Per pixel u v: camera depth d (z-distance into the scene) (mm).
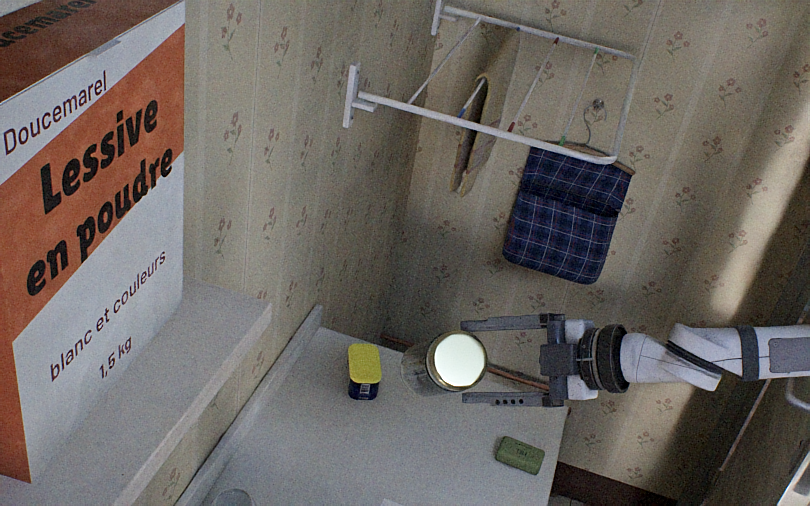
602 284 2142
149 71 502
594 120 1931
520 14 1856
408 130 1939
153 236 569
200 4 835
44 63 416
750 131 1847
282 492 1284
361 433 1410
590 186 2007
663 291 2104
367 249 1892
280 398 1445
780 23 1721
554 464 1425
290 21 1070
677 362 808
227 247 1090
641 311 2150
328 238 1549
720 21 1750
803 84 1768
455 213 2155
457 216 2158
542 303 2220
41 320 458
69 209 456
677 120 1879
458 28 1910
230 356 613
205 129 928
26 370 457
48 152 422
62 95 421
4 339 436
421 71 1888
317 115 1282
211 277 1068
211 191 991
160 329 623
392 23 1538
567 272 2037
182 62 542
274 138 1137
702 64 1804
